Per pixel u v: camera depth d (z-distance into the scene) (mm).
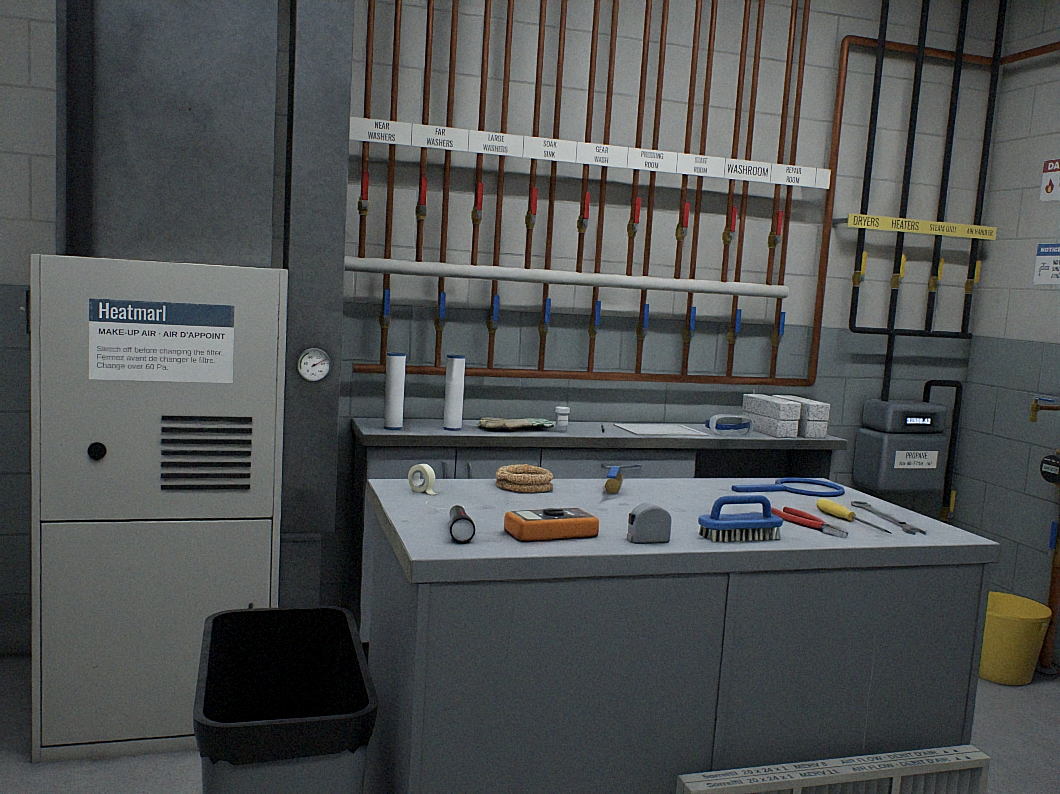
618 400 3528
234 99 2392
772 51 3518
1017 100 3750
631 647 1536
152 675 2448
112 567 2383
